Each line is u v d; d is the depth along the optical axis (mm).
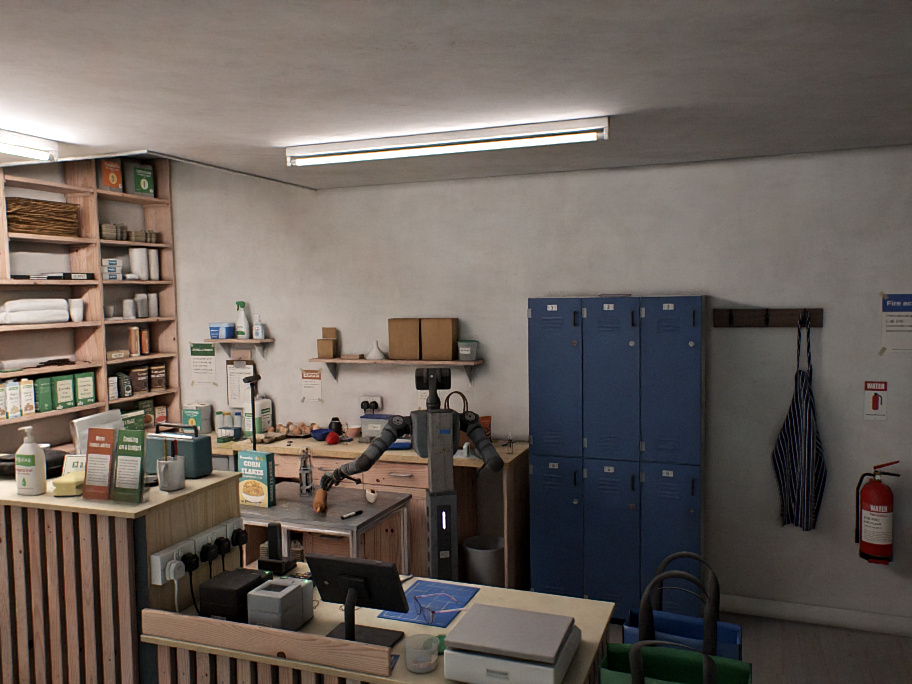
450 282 4707
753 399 4136
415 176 4498
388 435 3667
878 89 2704
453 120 3040
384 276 4864
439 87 2546
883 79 2574
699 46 2170
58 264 4801
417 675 1908
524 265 4532
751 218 4071
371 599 2079
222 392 5381
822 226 3955
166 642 2135
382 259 4860
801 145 3745
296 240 5074
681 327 3816
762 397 4120
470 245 4642
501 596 2385
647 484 3935
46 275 4624
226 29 1966
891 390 3902
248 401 5069
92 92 2560
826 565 4073
